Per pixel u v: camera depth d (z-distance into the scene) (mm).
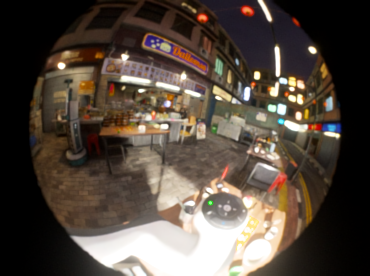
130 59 2834
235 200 101
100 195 797
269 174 800
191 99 7312
